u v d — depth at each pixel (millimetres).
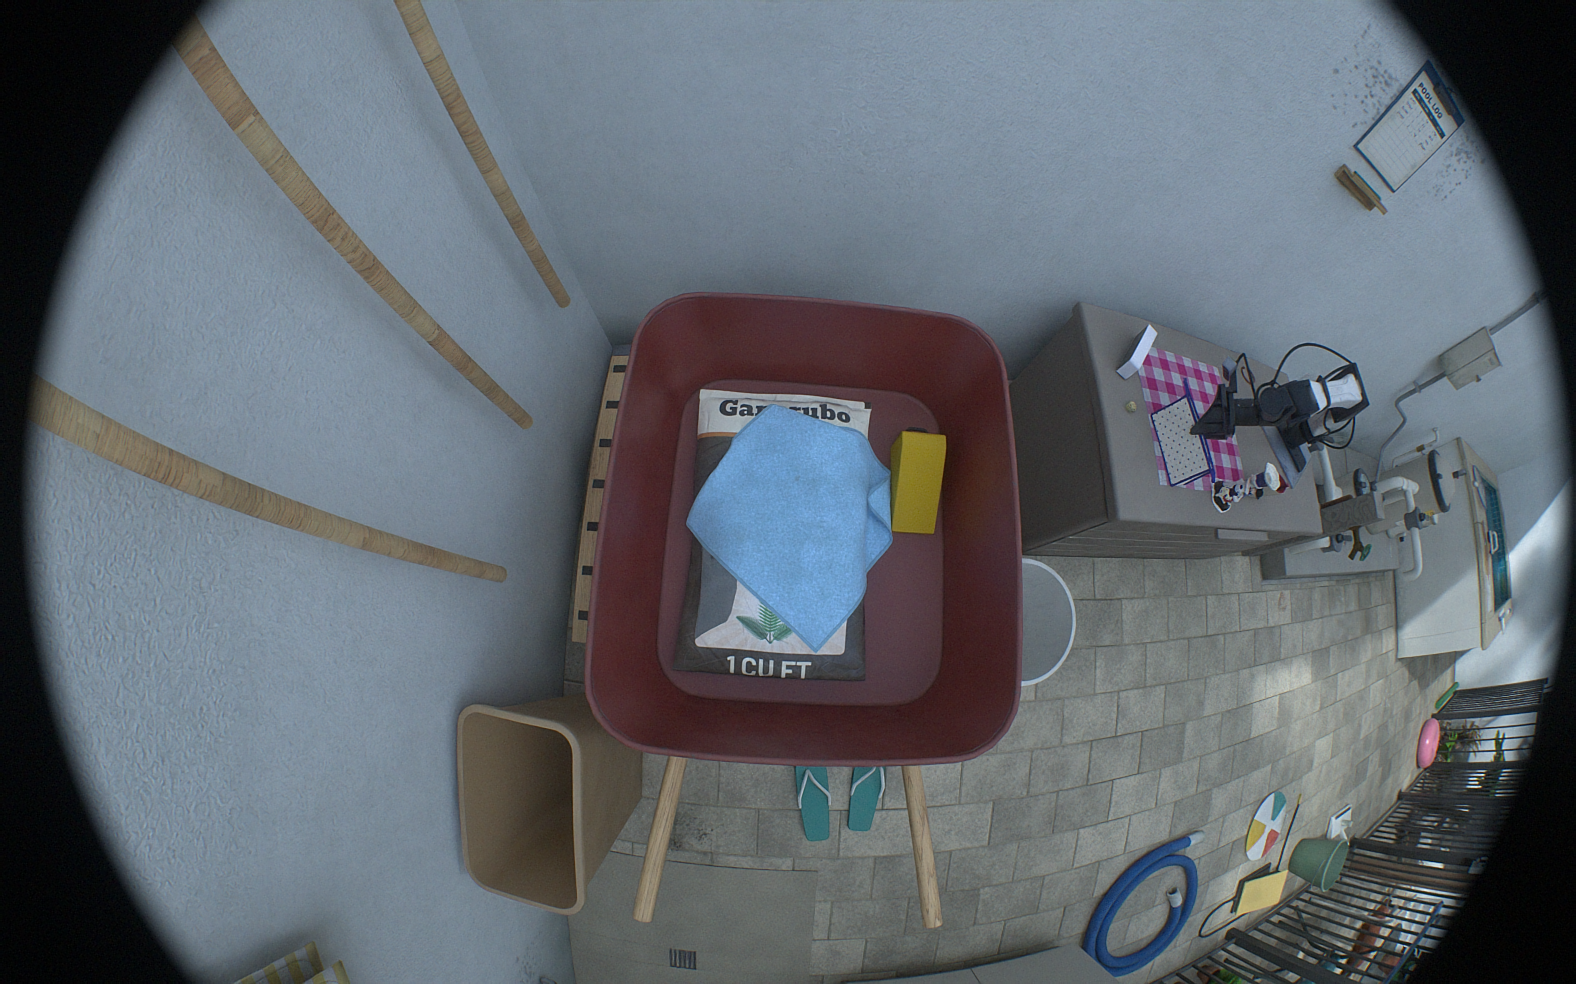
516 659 951
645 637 838
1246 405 683
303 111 220
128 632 116
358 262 358
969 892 1097
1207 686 1281
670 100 637
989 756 1213
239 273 227
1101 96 522
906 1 442
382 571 535
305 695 358
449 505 708
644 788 1146
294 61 165
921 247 988
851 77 592
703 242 1011
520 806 807
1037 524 1191
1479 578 737
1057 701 1260
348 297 408
